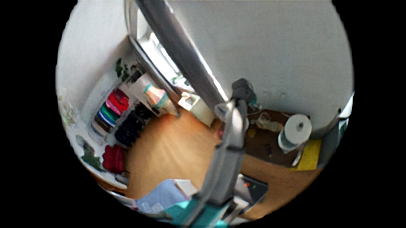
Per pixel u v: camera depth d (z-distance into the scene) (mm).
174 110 2343
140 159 1576
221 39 510
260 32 335
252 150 453
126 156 1804
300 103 381
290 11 171
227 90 883
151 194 343
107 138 1642
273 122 510
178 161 1303
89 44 502
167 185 534
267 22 279
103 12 387
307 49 207
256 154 412
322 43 122
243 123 249
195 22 520
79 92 651
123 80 2184
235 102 286
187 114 2396
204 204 62
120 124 2301
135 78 2131
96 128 1174
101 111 1504
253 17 304
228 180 116
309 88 284
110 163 832
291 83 373
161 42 620
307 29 158
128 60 2608
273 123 504
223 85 864
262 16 274
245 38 410
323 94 201
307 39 183
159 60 2196
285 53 310
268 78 478
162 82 2250
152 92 1927
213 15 415
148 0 356
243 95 325
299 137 195
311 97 290
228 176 125
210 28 495
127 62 2588
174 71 2496
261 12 264
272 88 502
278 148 348
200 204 55
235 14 345
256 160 791
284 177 310
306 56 228
